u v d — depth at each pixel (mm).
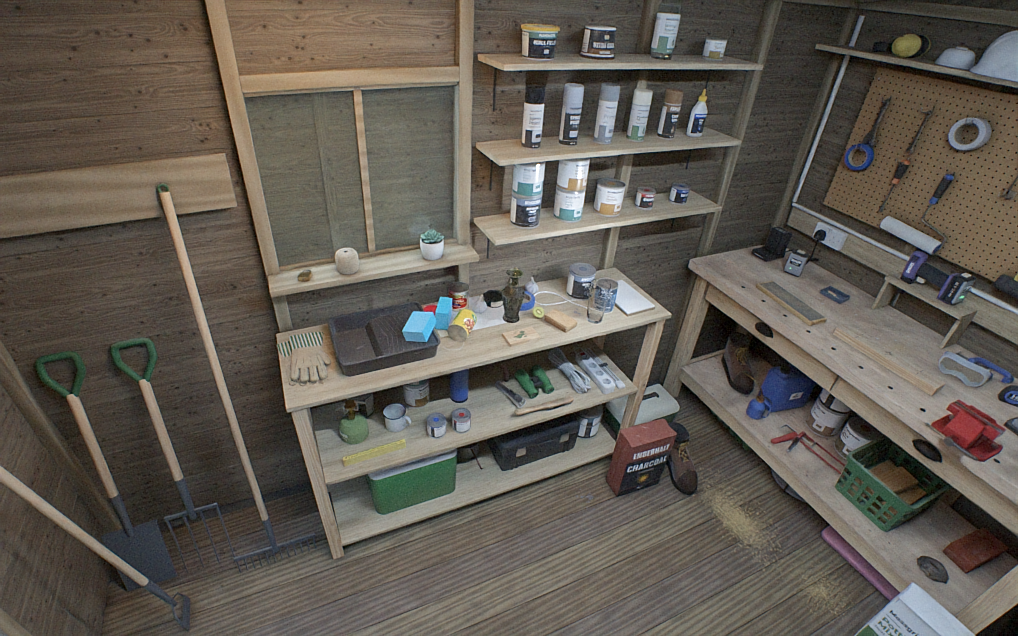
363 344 1771
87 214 1337
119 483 1920
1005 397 1676
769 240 2499
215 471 2082
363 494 2188
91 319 1549
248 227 1603
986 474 1451
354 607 1880
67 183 1279
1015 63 1466
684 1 1777
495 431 2000
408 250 1854
